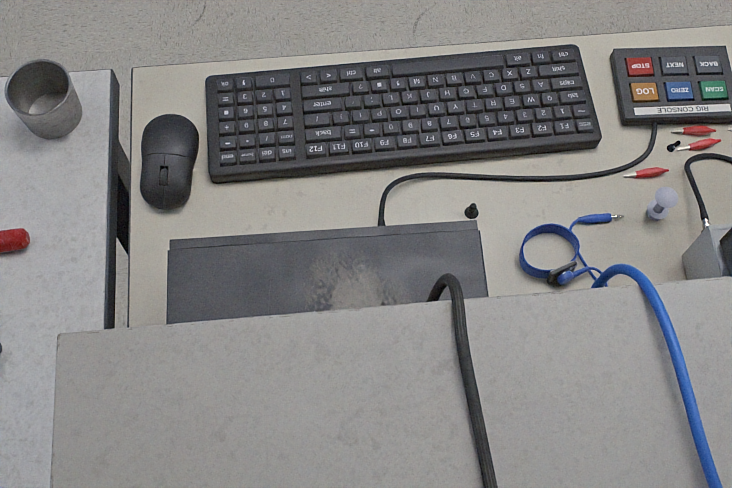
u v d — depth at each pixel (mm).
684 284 486
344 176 1022
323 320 476
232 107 1031
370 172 1024
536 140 1021
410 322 476
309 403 458
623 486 444
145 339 470
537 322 477
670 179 1025
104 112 1052
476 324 476
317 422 454
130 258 980
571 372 466
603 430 454
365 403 458
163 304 959
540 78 1057
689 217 1007
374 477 444
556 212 1007
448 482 443
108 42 2160
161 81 1069
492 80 1051
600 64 1086
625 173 1028
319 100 1036
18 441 901
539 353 470
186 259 878
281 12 2201
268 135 1015
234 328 473
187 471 444
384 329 474
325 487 442
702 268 928
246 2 2211
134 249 984
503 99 1040
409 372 465
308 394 460
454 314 470
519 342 472
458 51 1091
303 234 890
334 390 461
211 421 454
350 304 861
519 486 443
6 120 1046
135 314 955
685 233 999
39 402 917
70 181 1016
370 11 2205
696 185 998
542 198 1014
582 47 1095
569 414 457
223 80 1048
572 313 479
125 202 1226
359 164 1010
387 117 1027
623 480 445
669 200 960
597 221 996
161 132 999
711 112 1038
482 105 1042
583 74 1062
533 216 1005
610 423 456
